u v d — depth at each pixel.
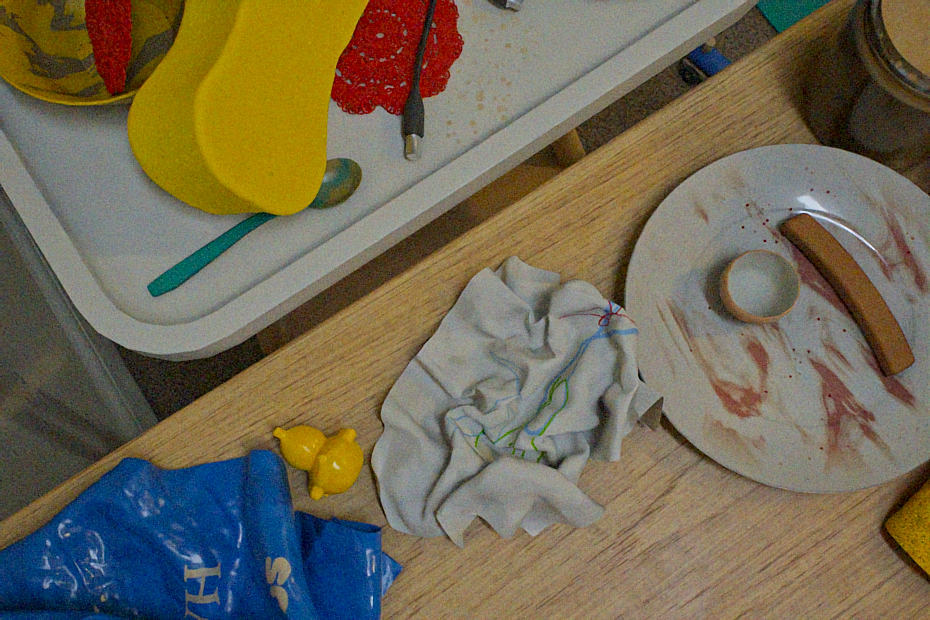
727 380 0.470
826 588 0.452
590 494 0.464
